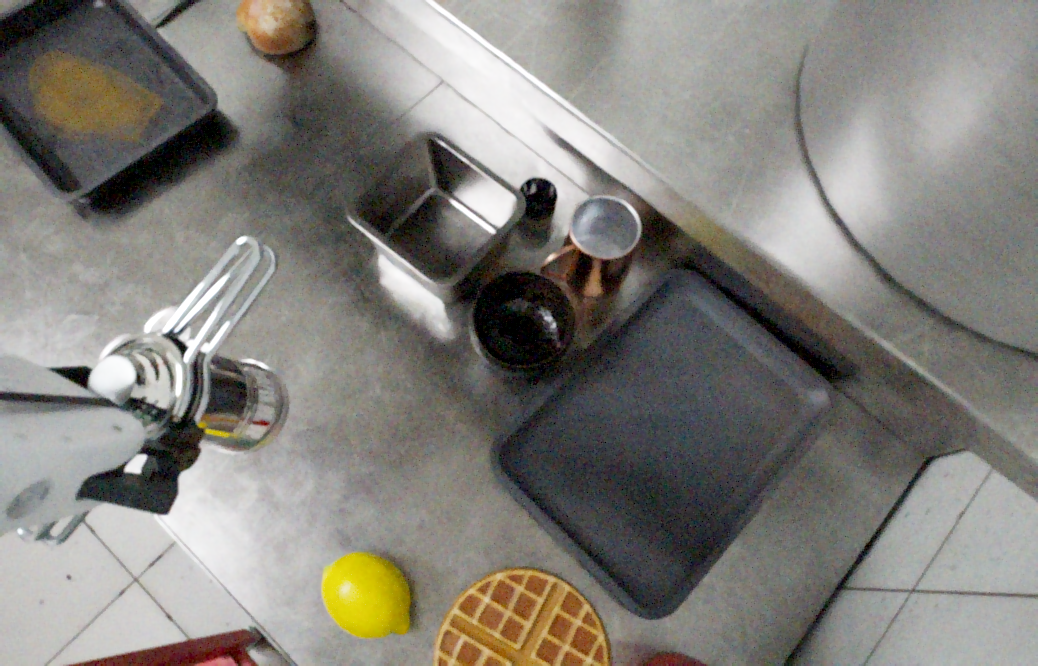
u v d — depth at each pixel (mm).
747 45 319
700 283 851
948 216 238
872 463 805
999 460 273
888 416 800
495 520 763
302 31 947
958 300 262
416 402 804
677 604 724
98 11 970
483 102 925
